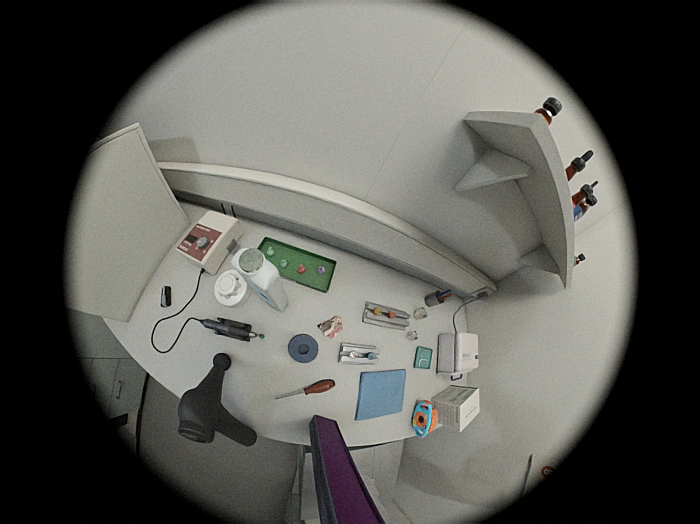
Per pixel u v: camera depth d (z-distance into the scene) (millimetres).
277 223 413
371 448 281
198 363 172
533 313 234
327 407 237
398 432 229
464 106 87
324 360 297
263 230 404
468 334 362
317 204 291
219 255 282
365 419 237
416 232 327
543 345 160
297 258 400
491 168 124
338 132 184
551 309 171
